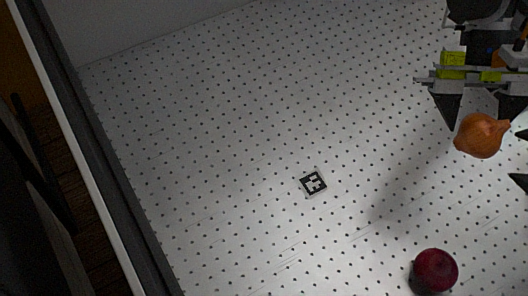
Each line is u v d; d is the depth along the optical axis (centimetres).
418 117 111.1
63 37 107.0
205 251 94.3
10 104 210.9
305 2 127.9
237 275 92.2
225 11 125.2
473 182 103.4
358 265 93.9
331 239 96.3
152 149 105.0
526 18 102.6
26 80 206.0
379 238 96.7
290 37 121.8
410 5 128.5
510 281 93.2
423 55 120.2
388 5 128.3
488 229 98.3
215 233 96.1
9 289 43.4
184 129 107.7
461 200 101.2
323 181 102.4
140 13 112.4
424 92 114.6
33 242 63.4
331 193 101.1
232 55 118.4
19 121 215.0
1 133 119.8
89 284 176.4
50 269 65.6
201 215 97.9
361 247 95.6
